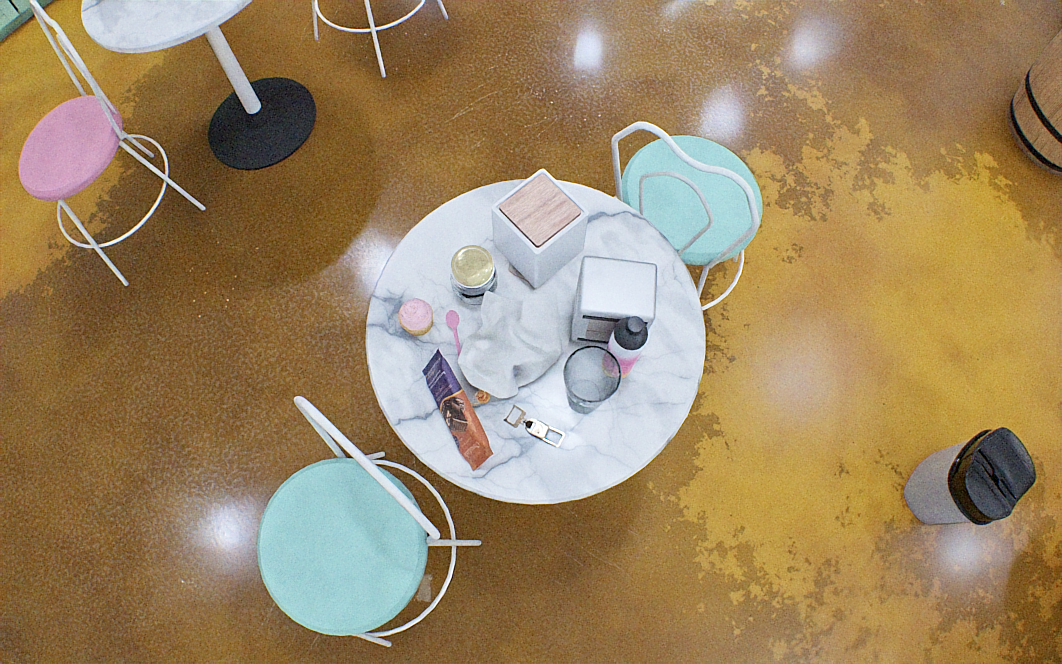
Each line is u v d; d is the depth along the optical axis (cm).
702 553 168.3
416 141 214.9
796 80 228.6
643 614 162.5
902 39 240.5
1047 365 188.4
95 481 171.6
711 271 198.7
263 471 174.7
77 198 207.3
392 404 107.4
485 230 119.4
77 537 165.2
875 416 182.2
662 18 238.2
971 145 221.1
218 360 186.2
